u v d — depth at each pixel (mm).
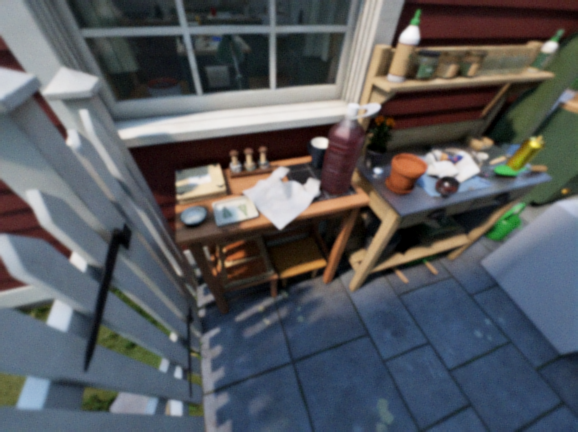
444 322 1328
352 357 1191
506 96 1132
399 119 1155
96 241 490
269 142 1020
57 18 613
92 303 435
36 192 364
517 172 1065
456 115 1256
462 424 1018
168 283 888
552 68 1119
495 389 1110
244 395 1070
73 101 585
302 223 926
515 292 1416
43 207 372
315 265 1321
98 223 525
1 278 1098
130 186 730
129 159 769
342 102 1034
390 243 1375
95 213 509
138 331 582
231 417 1014
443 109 1190
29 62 598
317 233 1452
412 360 1190
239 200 874
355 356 1195
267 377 1121
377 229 1403
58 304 412
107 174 599
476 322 1334
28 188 422
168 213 1131
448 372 1160
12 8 525
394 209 887
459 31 914
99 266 489
